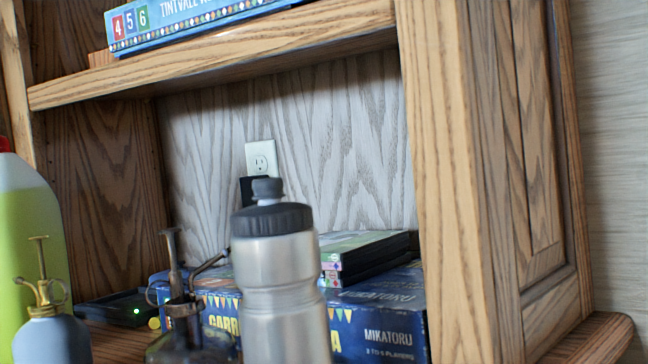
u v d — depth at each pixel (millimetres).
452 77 532
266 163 1050
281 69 974
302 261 490
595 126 743
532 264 630
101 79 857
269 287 485
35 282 788
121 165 1162
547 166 661
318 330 499
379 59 896
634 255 734
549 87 696
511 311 576
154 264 1207
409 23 551
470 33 539
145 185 1199
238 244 493
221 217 1149
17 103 1008
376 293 670
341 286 711
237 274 500
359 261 727
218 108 1118
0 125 1018
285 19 641
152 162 1213
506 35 604
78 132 1100
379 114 908
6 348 768
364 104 922
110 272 1135
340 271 708
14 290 764
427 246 567
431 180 556
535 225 629
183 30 750
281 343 486
